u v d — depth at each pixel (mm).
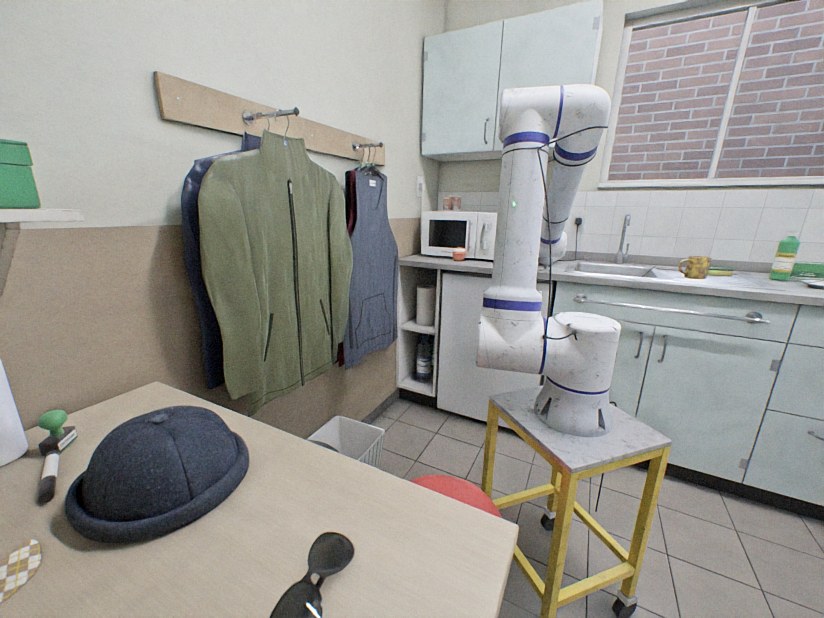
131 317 869
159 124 866
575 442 889
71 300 765
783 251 1502
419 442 1846
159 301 920
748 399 1398
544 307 1674
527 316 913
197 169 877
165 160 888
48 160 705
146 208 865
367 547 470
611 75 1820
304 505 534
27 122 674
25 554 447
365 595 413
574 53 1610
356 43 1454
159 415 539
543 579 1176
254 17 1046
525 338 912
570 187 1083
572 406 917
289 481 580
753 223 1699
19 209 520
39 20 671
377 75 1608
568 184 1072
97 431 700
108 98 774
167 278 930
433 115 1962
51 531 488
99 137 769
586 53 1591
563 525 842
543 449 888
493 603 407
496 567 447
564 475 822
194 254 902
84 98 740
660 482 937
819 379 1291
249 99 1066
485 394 1923
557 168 1051
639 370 1549
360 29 1464
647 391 1554
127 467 473
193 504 496
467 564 450
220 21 961
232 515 515
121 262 835
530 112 884
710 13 1662
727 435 1457
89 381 813
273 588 419
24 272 697
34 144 686
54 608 397
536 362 913
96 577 429
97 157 771
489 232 1877
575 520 1405
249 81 1059
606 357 877
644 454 882
